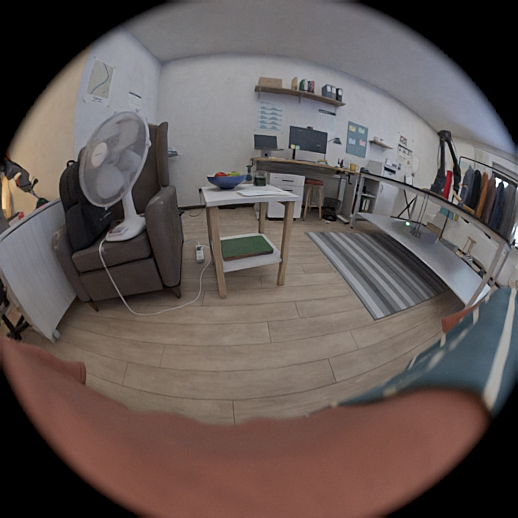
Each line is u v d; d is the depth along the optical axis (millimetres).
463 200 1088
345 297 977
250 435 118
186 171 2086
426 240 1292
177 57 893
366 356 635
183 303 887
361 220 2409
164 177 823
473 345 69
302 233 1754
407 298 941
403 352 613
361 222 2315
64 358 388
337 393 508
